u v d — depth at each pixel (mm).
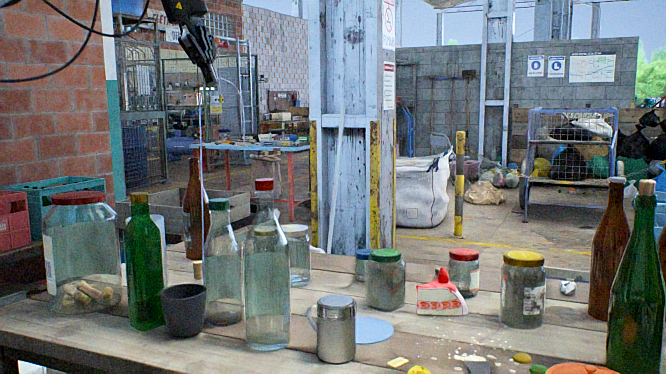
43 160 4080
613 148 5305
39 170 4055
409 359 979
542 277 1117
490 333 1080
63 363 1109
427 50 9414
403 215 5511
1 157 3785
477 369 921
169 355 1003
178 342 1056
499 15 8807
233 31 16138
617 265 1164
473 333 1081
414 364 961
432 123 9570
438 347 1024
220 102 9738
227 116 10804
